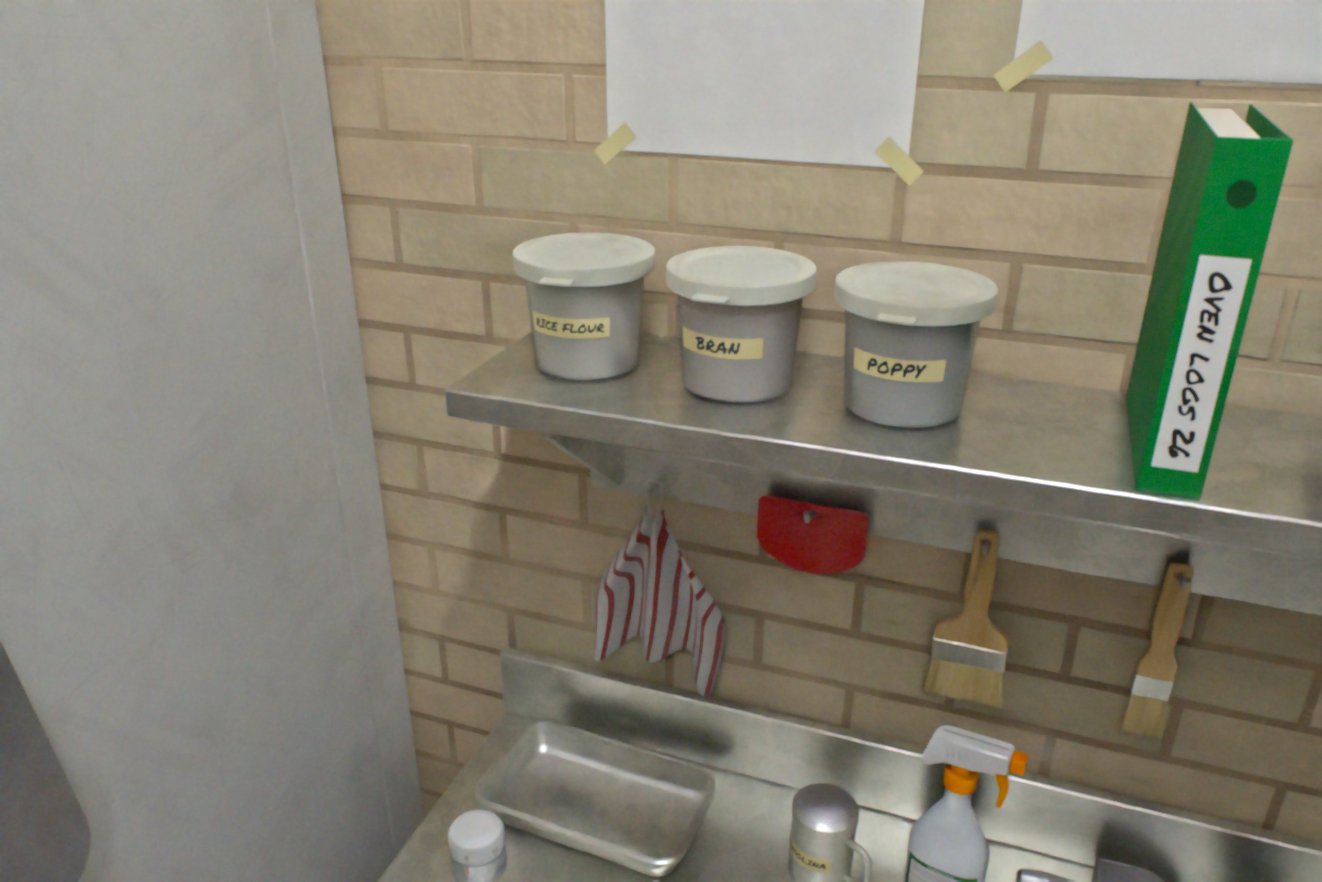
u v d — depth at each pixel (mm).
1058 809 1129
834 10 906
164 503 985
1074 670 1086
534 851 1168
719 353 900
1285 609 981
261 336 1076
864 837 1186
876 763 1193
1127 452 832
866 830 1195
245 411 1070
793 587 1170
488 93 1057
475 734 1465
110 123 865
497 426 1227
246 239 1034
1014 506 803
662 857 1159
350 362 1228
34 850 852
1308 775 1041
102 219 871
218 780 1118
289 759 1232
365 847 1426
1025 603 1075
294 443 1152
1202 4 808
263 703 1170
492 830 1117
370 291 1213
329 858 1346
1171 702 1062
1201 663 1033
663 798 1240
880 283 878
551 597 1307
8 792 833
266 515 1126
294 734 1234
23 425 831
